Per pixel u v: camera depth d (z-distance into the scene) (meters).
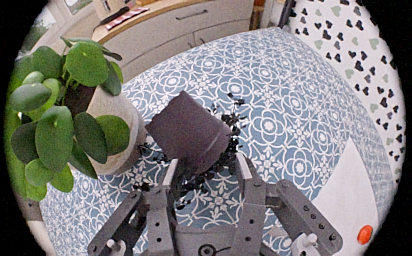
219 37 0.593
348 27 0.142
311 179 0.175
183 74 0.281
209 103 0.246
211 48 0.318
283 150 0.202
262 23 0.566
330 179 0.168
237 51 0.309
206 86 0.262
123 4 0.343
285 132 0.214
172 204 0.085
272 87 0.255
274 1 0.391
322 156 0.189
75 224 0.148
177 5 0.336
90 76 0.083
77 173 0.200
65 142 0.057
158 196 0.074
